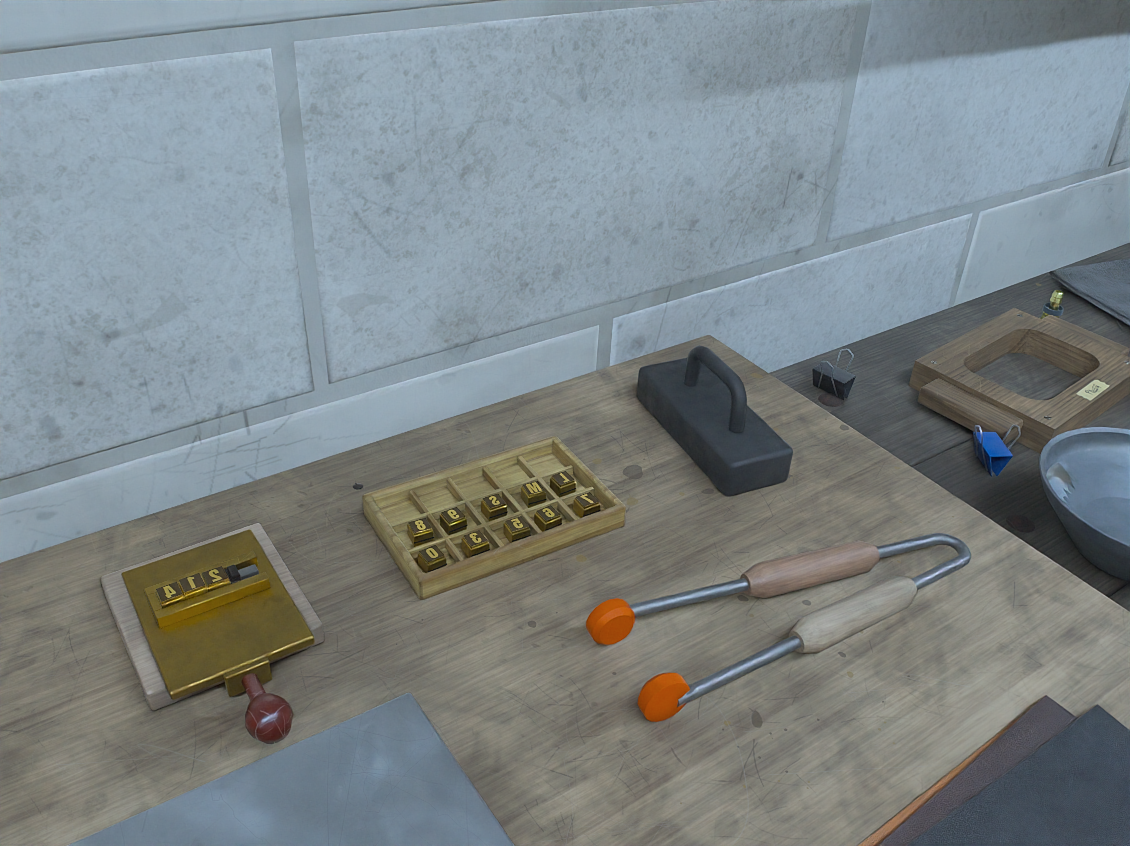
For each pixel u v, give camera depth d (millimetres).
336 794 411
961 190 925
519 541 560
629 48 634
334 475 629
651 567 570
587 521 579
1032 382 878
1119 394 849
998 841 419
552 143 637
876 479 648
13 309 497
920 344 927
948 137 873
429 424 682
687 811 438
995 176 946
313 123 540
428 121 579
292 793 410
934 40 799
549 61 605
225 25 489
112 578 524
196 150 511
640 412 703
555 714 480
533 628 527
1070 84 944
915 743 473
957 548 579
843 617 515
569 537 577
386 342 639
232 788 410
